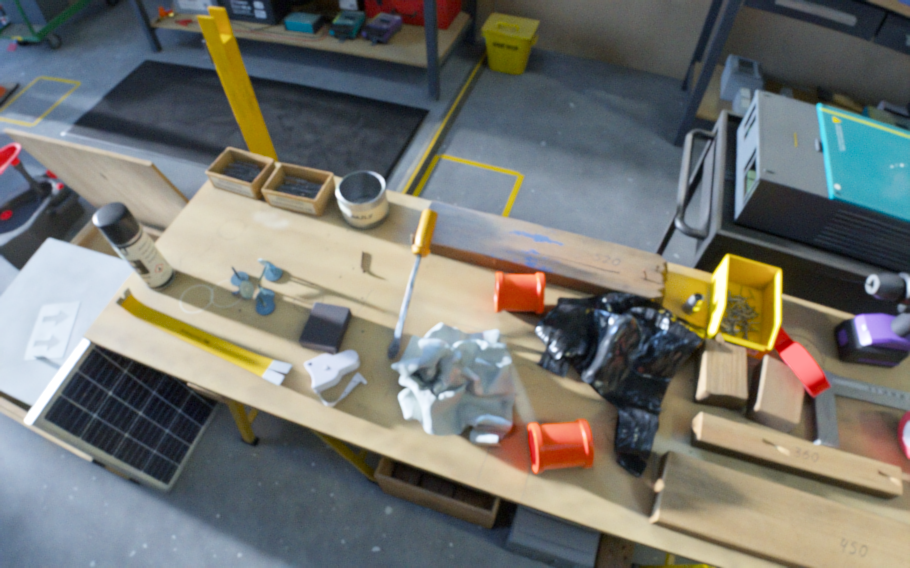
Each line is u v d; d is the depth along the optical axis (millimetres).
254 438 1588
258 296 945
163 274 983
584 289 987
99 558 1398
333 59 2766
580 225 2095
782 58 2379
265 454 1583
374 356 923
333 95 2576
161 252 1057
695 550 742
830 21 1673
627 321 881
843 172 954
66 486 1511
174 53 2858
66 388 1151
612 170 2273
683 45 2520
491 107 2518
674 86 2634
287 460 1573
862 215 925
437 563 1415
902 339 840
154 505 1490
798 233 1019
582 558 1244
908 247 936
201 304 985
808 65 2354
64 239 2074
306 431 1624
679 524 729
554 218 2116
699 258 1100
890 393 869
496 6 2676
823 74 2358
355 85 2626
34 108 2622
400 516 1485
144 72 2754
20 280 1560
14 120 2571
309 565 1409
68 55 2923
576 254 1001
